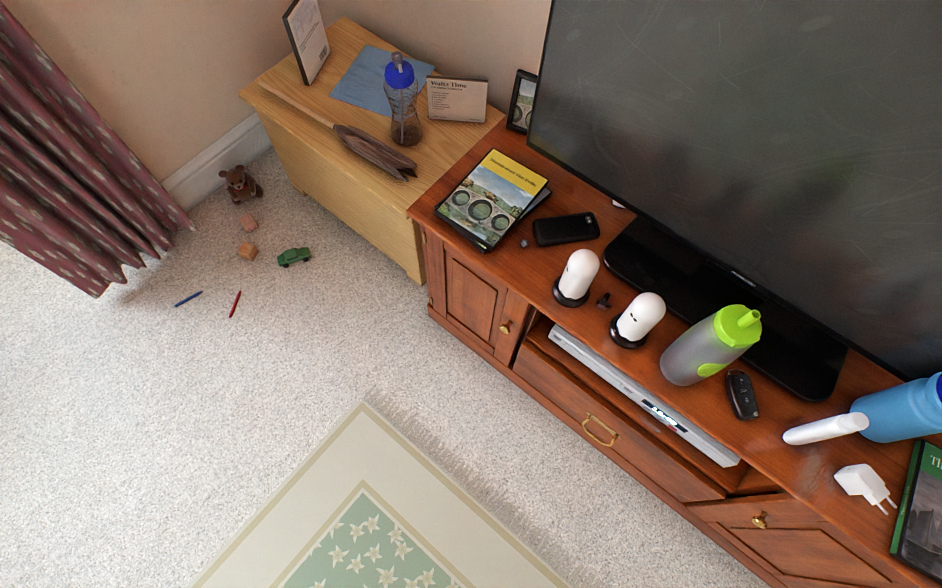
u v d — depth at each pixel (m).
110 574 1.195
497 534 1.227
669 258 0.906
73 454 1.312
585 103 0.779
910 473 0.758
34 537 1.229
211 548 1.219
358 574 1.190
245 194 1.594
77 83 1.172
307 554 1.208
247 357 1.423
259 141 1.692
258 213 1.630
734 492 1.000
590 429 1.236
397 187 1.160
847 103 0.538
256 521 1.239
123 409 1.361
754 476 0.947
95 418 1.351
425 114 1.255
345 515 1.244
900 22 0.461
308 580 1.185
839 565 0.861
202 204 1.645
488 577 1.188
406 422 1.345
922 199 0.557
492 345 1.284
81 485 1.279
